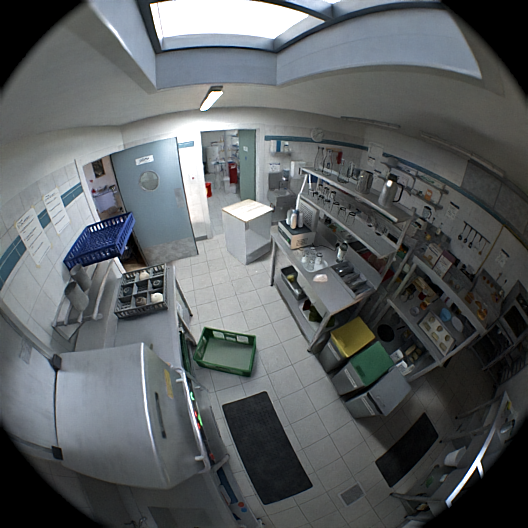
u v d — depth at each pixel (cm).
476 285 142.3
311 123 290.9
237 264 310.3
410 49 19.8
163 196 240.3
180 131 228.0
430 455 58.7
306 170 172.6
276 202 342.9
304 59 66.9
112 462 20.8
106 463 19.2
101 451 22.3
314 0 22.8
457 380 119.6
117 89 51.5
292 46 68.1
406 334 168.0
